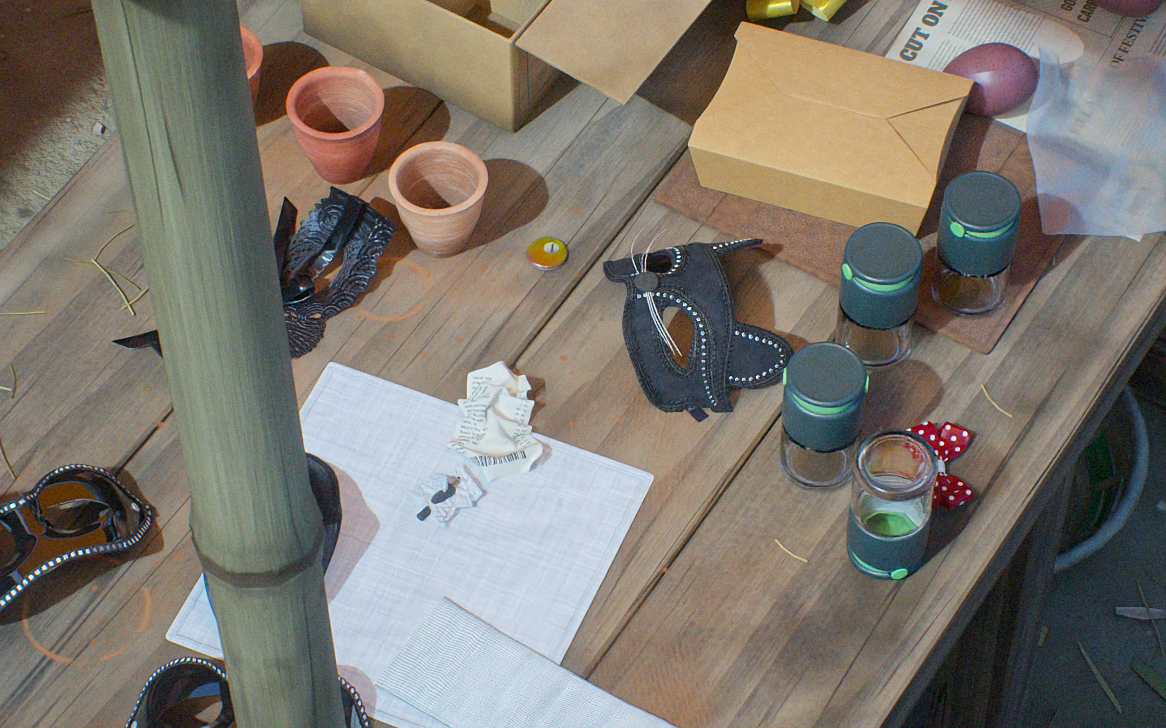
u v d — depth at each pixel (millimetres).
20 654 2291
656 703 2263
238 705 1182
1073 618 3219
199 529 1089
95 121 3622
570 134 2580
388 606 2311
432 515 2354
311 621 1136
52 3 3731
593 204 2536
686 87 2609
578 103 2600
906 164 2470
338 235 2483
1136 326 2461
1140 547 3269
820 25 2649
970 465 2384
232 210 941
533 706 2252
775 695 2267
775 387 2428
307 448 2395
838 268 2490
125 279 2492
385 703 2263
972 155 2558
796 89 2514
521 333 2460
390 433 2402
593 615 2307
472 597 2315
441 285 2489
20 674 2281
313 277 2486
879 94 2511
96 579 2328
